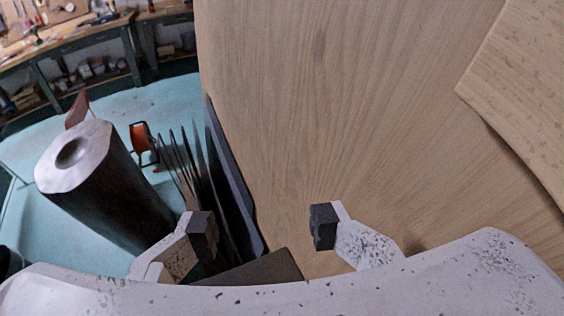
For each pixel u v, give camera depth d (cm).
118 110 176.7
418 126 8.5
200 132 171.1
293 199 26.1
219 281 30.1
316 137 17.2
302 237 27.3
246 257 90.3
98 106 177.3
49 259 75.4
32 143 126.5
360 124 12.2
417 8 6.2
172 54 227.5
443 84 6.7
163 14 165.9
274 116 23.8
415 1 6.1
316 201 20.6
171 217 111.4
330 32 11.5
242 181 53.7
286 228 32.8
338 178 16.0
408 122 9.0
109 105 180.4
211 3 37.5
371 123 11.3
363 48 9.8
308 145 18.8
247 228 65.9
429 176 8.6
